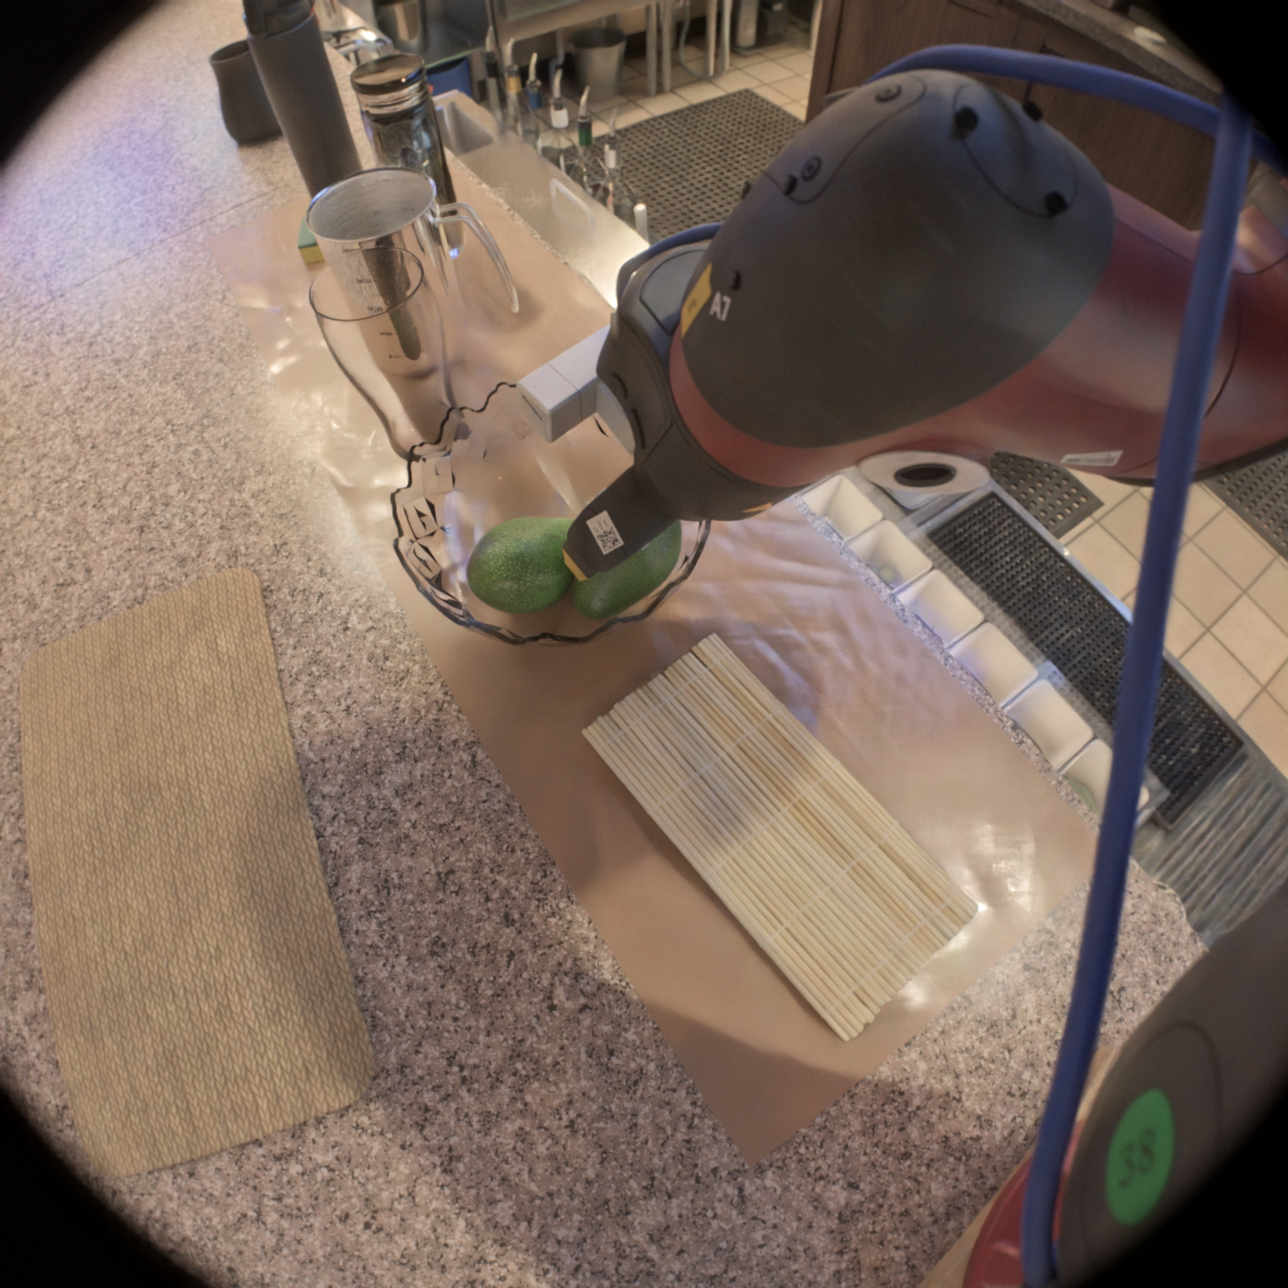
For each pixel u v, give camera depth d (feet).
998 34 4.533
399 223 1.846
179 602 1.674
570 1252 1.088
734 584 1.682
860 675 1.569
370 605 1.677
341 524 1.788
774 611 1.647
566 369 1.084
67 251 2.462
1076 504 6.036
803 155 0.519
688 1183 1.139
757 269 0.570
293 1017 1.254
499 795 1.463
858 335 0.526
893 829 1.380
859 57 5.719
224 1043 1.228
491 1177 1.145
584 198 4.033
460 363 2.038
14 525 1.824
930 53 0.506
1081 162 0.497
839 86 6.096
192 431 1.957
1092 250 0.492
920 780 1.458
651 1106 1.198
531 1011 1.275
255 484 1.856
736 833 1.387
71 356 2.149
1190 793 2.396
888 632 1.617
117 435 1.964
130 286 2.308
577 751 1.500
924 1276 1.047
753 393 0.646
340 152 2.263
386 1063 1.232
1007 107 0.466
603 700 1.552
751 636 1.618
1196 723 2.518
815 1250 1.080
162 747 1.503
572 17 7.849
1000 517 2.960
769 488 0.842
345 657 1.615
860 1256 1.072
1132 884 1.347
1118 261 0.521
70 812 1.432
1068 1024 0.368
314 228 1.650
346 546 1.756
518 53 9.186
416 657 1.612
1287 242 0.552
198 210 2.513
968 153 0.446
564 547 1.244
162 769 1.479
